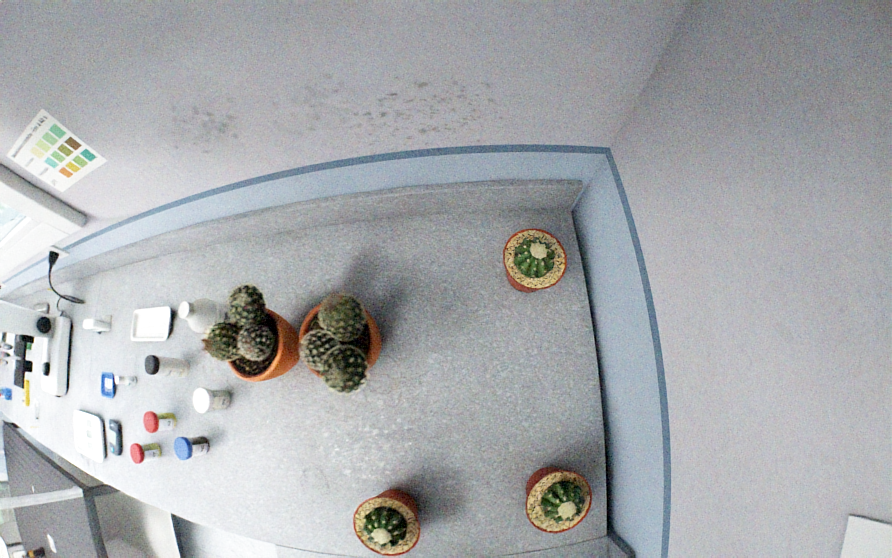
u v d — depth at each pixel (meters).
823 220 0.122
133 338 0.491
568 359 0.511
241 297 0.360
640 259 0.388
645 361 0.387
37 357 0.465
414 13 0.217
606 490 0.453
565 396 0.495
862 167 0.082
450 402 0.493
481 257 0.557
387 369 0.506
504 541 0.430
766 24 0.112
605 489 0.452
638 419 0.401
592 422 0.483
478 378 0.503
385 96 0.317
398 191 0.501
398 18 0.220
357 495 0.449
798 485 0.128
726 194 0.218
